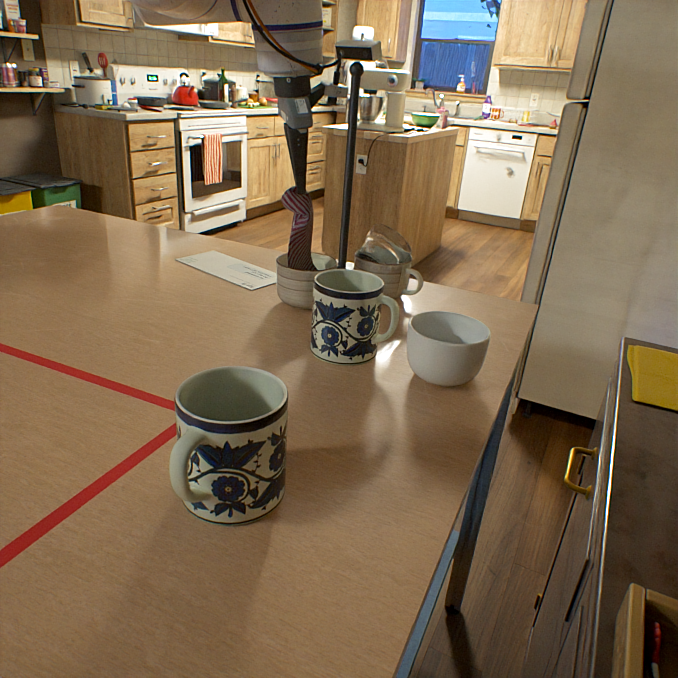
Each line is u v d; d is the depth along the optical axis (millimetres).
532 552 1639
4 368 743
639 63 1678
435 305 1059
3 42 3228
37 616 421
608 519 551
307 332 910
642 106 1713
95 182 3676
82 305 946
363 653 413
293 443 638
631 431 697
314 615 439
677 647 418
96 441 617
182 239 1335
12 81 3159
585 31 1710
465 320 814
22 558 468
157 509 530
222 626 424
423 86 5809
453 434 676
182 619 427
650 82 1683
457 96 5596
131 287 1035
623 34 1670
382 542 512
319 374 787
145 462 590
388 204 3519
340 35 5912
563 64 4826
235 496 501
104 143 3518
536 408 2376
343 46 1023
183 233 1382
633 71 1692
